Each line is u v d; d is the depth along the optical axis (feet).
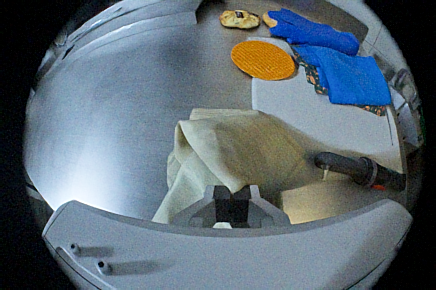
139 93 0.727
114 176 0.599
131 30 0.893
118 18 0.950
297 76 0.746
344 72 0.593
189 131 0.498
